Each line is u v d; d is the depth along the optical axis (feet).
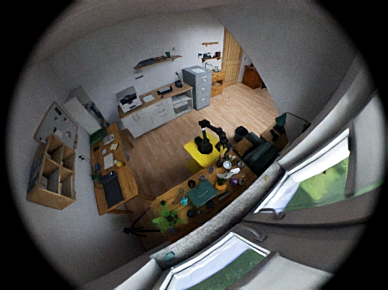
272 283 0.330
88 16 1.128
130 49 4.865
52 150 2.036
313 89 2.359
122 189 3.676
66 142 3.078
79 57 3.338
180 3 2.462
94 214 2.874
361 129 0.542
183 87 7.697
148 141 7.971
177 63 7.310
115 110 7.089
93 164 4.281
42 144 1.611
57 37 1.054
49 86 2.406
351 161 0.523
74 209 2.145
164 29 4.941
